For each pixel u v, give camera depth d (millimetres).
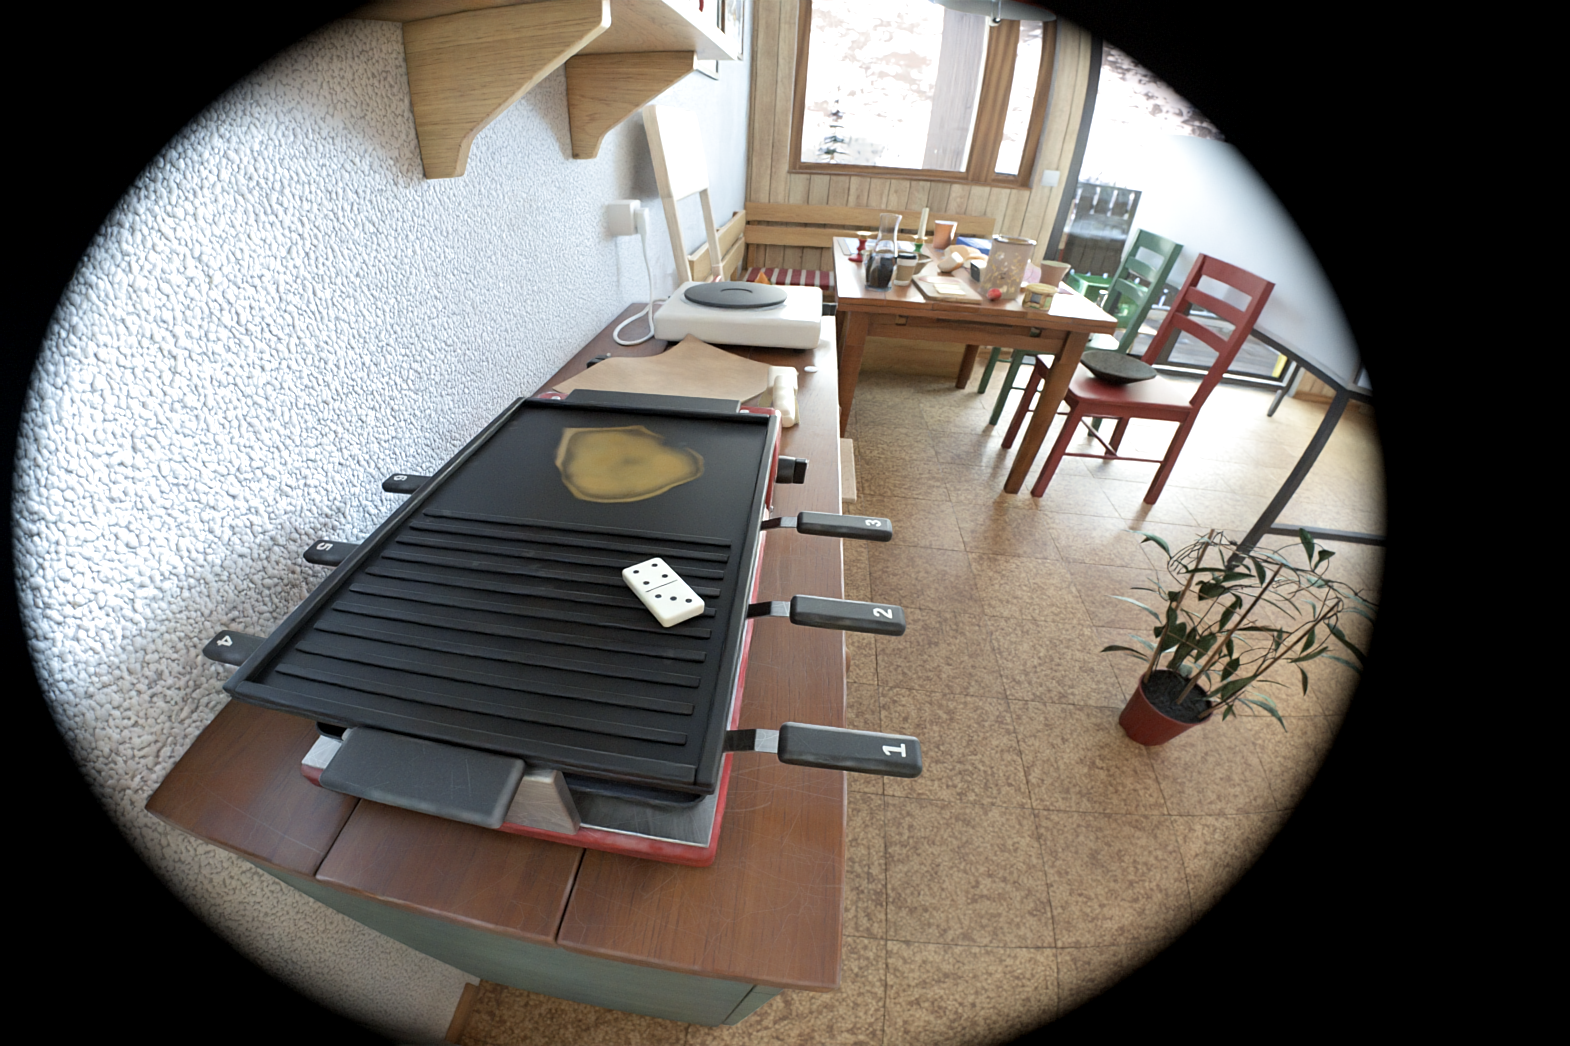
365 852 295
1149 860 977
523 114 656
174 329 306
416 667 268
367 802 321
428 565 333
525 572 326
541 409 511
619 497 394
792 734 294
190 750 339
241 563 383
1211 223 1775
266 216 352
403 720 238
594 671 268
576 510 381
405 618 295
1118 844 1014
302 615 290
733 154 2328
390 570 326
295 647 276
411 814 317
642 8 440
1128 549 1798
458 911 273
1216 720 1241
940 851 1029
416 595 309
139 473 300
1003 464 2245
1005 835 1048
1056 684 1355
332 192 405
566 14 399
